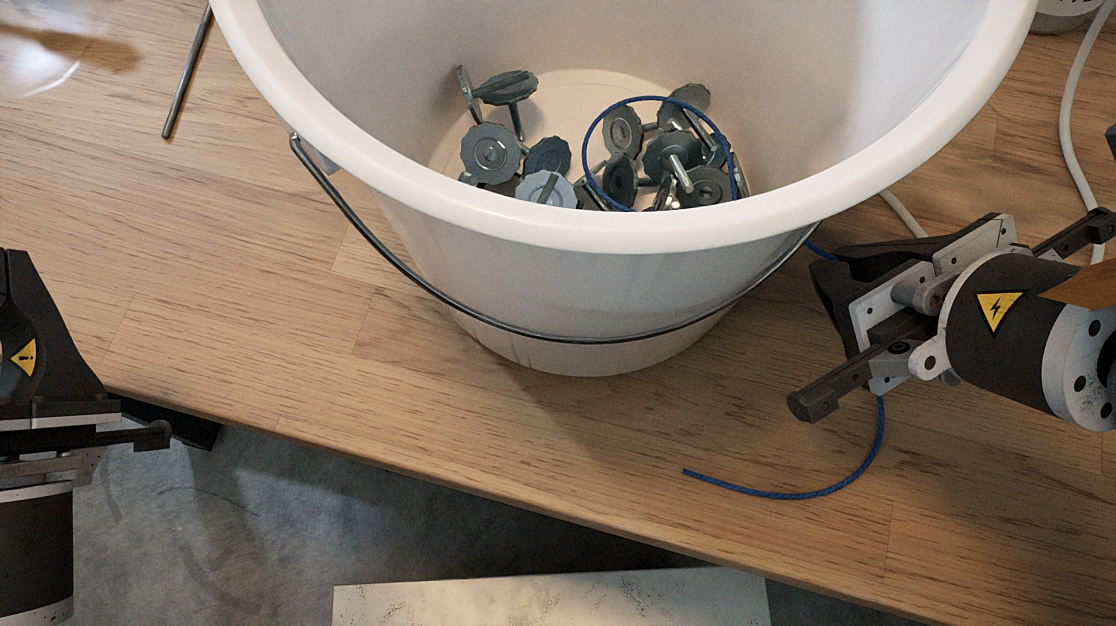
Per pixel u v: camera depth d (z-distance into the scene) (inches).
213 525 52.09
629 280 11.49
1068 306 11.21
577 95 21.45
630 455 18.32
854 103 14.72
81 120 21.37
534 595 33.11
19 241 20.18
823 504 17.94
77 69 21.92
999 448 18.36
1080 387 11.28
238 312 19.53
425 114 19.65
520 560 51.29
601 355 16.50
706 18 18.81
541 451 18.36
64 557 12.98
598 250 8.89
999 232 14.19
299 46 12.34
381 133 17.29
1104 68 21.85
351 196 20.59
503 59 20.67
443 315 19.49
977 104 9.45
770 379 18.92
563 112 21.28
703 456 18.31
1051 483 18.10
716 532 17.74
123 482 53.04
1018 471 18.19
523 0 19.21
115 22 22.45
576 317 13.59
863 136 13.63
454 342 19.25
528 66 21.30
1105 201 20.49
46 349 13.69
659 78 21.35
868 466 18.23
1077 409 11.35
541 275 11.61
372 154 9.19
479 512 52.31
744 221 8.85
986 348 12.15
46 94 21.65
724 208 9.04
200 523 52.13
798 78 17.15
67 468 13.39
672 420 18.60
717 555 17.60
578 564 51.20
